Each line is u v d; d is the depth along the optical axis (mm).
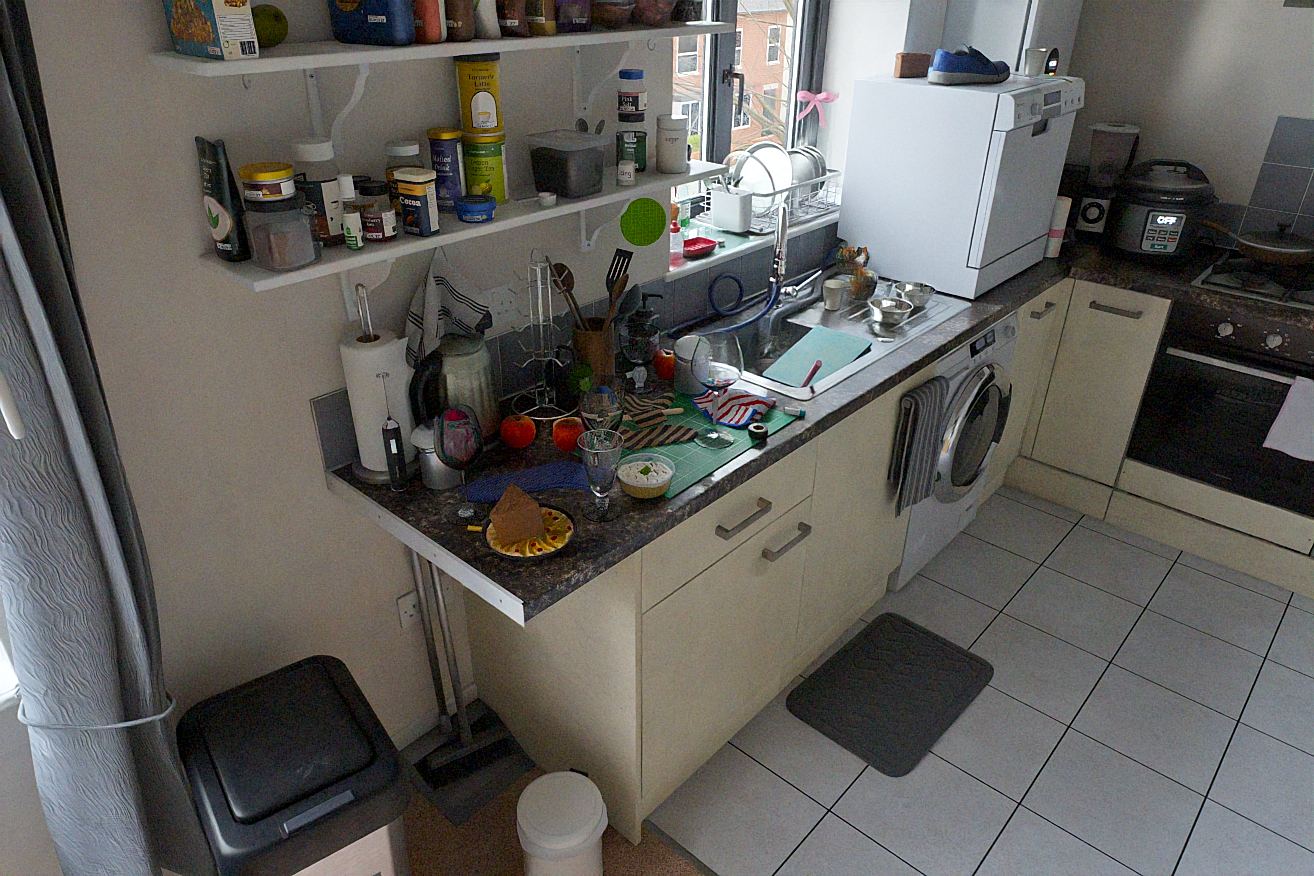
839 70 3080
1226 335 2774
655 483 1665
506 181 1756
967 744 2330
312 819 1399
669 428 1926
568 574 1489
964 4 2973
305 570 1827
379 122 1617
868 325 2511
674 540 1731
